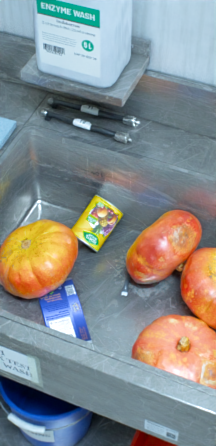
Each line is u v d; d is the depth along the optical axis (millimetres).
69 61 1342
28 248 1455
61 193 1644
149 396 1136
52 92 1607
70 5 1250
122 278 1538
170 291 1515
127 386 1142
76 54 1323
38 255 1424
